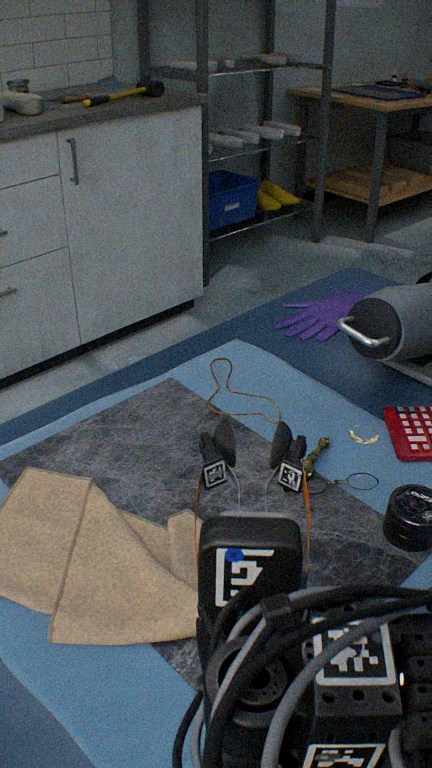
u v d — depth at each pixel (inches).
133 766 17.70
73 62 91.80
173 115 81.75
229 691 6.17
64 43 89.21
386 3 136.79
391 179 133.77
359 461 29.98
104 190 79.66
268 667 9.41
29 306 79.38
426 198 158.21
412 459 29.73
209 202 107.20
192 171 88.51
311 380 35.76
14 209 71.89
